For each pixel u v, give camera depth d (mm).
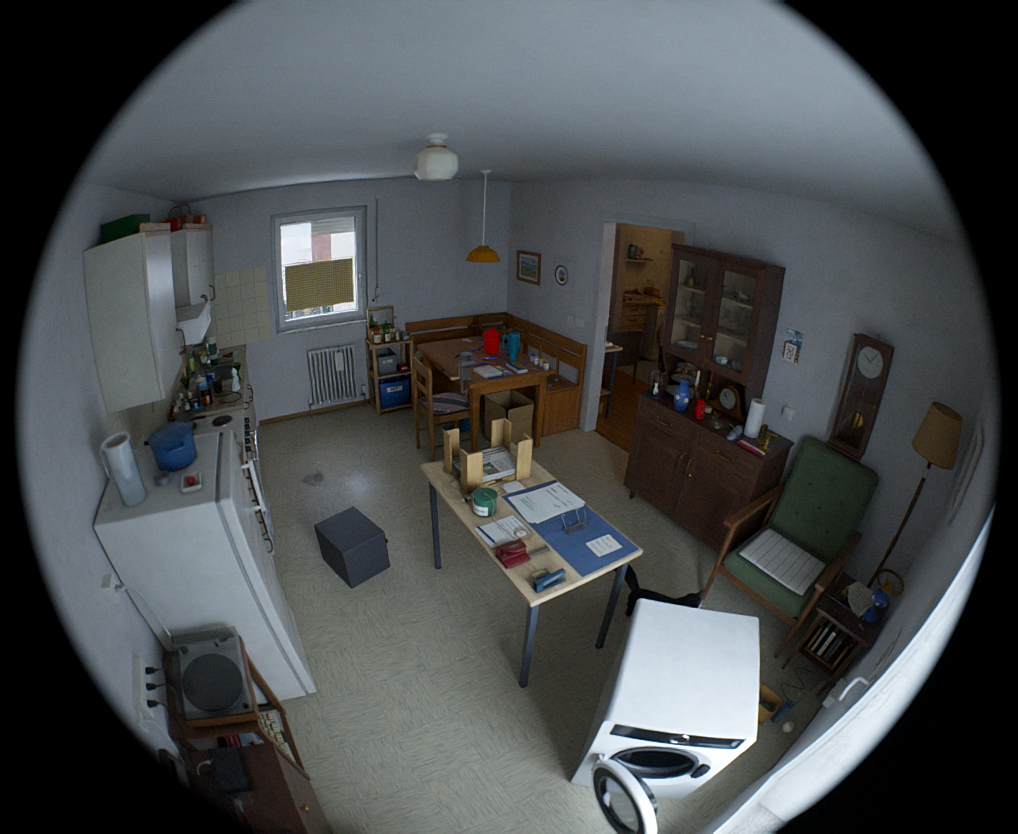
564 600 2507
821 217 1978
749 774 1301
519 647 2181
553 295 4510
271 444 3968
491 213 4754
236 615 1367
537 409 4015
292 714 1609
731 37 457
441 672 2001
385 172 3359
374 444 4095
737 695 1121
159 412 2186
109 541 992
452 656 2103
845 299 1993
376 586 2523
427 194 4300
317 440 4099
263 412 4278
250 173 2202
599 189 3588
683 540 2996
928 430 1412
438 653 2114
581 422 4501
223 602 1320
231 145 1292
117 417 1425
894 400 1809
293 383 4354
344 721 1643
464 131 1690
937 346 1484
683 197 2865
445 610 2401
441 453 4012
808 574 1979
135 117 579
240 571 1324
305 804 890
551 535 1943
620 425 4657
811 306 2221
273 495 3245
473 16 531
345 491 3394
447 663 2058
